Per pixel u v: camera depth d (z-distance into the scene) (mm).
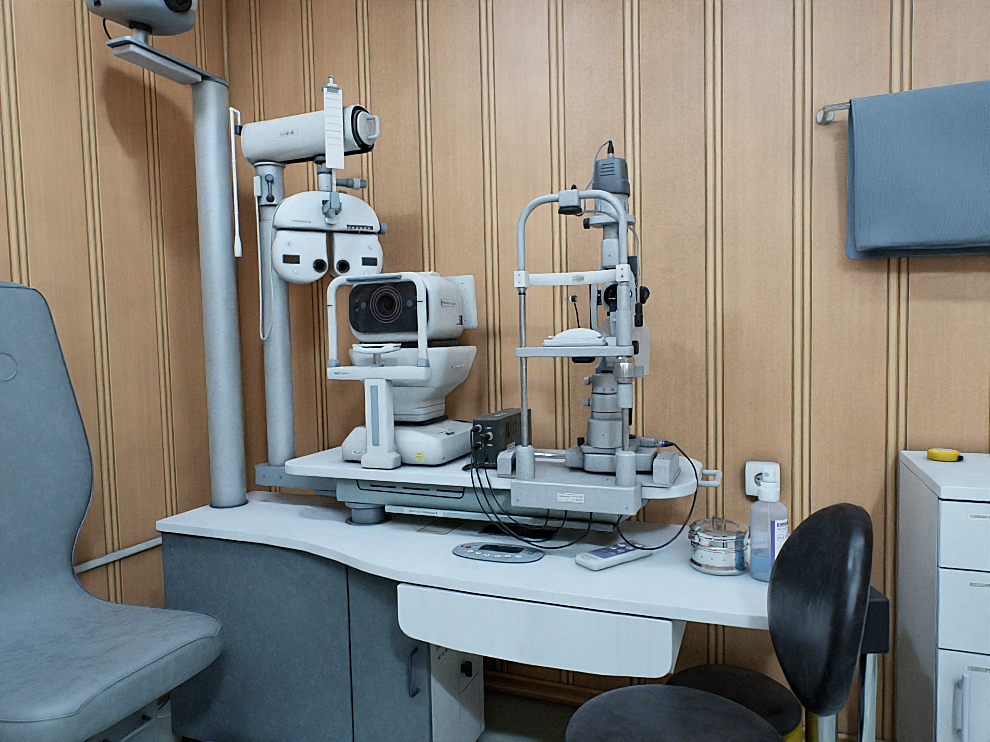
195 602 1820
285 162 1994
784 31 1721
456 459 1788
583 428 1986
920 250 1593
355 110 1859
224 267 1944
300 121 1847
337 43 2216
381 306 1733
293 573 1689
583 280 1458
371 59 2172
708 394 1848
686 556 1451
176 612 1536
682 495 1433
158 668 1316
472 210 2074
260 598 1734
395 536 1648
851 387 1716
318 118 1825
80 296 1882
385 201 2186
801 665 949
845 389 1721
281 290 1958
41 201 1780
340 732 1665
